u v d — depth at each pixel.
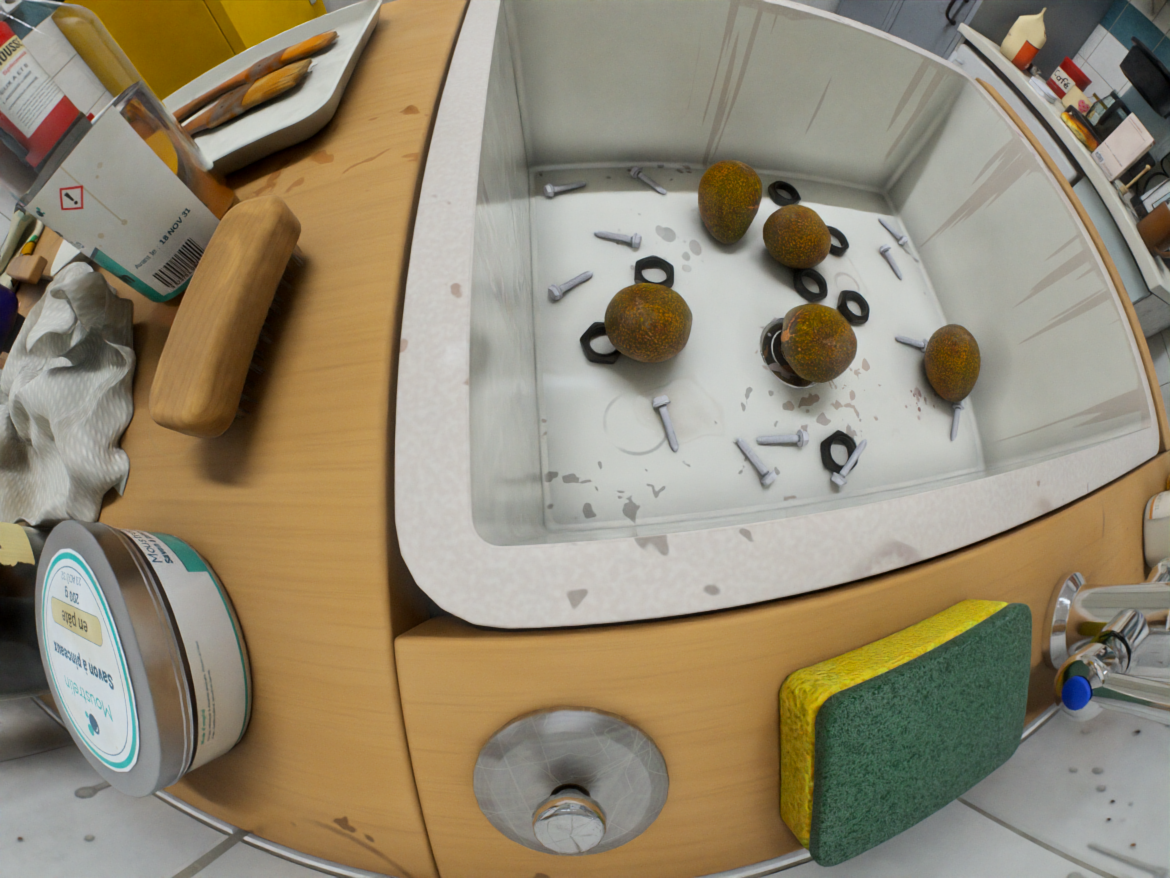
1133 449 0.124
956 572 0.113
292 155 0.167
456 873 0.089
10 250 0.168
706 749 0.103
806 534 0.123
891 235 0.450
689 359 0.401
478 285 0.159
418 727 0.105
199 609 0.094
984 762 0.065
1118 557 0.105
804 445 0.370
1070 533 0.112
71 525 0.070
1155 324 0.308
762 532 0.123
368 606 0.115
